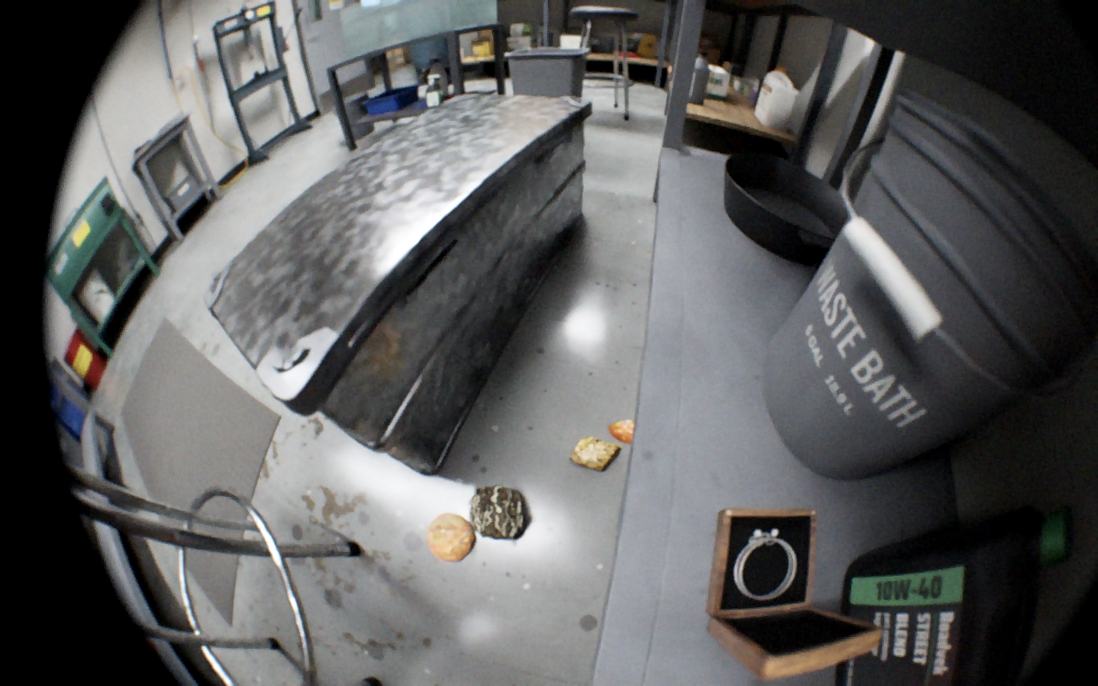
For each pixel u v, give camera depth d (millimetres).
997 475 199
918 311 126
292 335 218
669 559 261
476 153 444
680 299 477
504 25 2272
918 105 118
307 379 193
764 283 515
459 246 400
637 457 330
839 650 100
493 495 417
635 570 253
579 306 714
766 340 439
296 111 1728
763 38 1449
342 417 255
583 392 588
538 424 543
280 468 392
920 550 150
